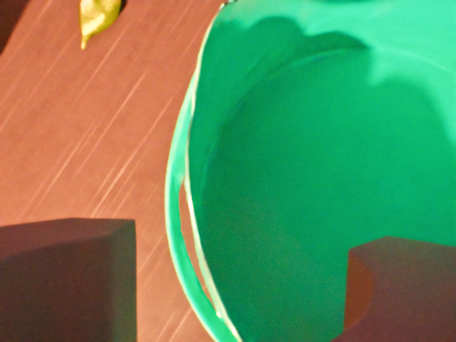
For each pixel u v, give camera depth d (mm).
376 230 349
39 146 344
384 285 80
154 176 347
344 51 363
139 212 343
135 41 356
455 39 341
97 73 352
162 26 359
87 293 102
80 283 100
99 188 343
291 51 345
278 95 356
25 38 351
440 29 337
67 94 349
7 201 338
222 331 326
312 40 343
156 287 338
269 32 306
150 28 358
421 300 75
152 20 359
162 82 354
